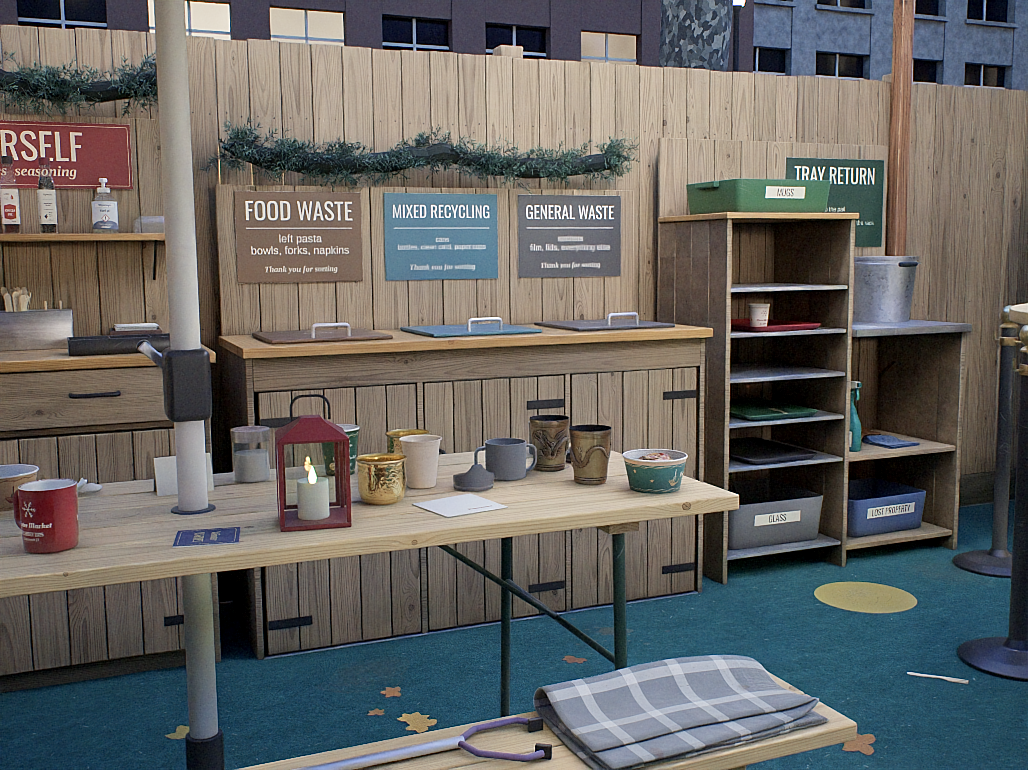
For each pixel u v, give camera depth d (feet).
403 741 5.176
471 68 12.486
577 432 6.415
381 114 12.132
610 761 4.832
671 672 5.607
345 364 10.336
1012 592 9.998
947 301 15.663
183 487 5.846
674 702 5.414
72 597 9.626
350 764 4.843
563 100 12.975
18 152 10.495
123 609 9.807
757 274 14.005
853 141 14.698
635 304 13.660
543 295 12.855
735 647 10.520
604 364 11.429
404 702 9.310
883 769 8.015
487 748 5.093
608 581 11.740
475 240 12.428
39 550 5.054
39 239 10.164
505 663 7.760
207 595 5.956
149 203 11.027
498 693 9.479
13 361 9.215
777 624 11.157
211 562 5.036
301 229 11.639
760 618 11.345
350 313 11.965
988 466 16.325
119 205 10.917
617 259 13.170
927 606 11.669
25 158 10.524
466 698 9.380
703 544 12.833
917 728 8.696
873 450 13.446
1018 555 9.915
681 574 12.100
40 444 9.385
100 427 9.629
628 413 11.608
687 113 13.651
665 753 4.903
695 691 5.528
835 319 13.006
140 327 10.600
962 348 13.532
